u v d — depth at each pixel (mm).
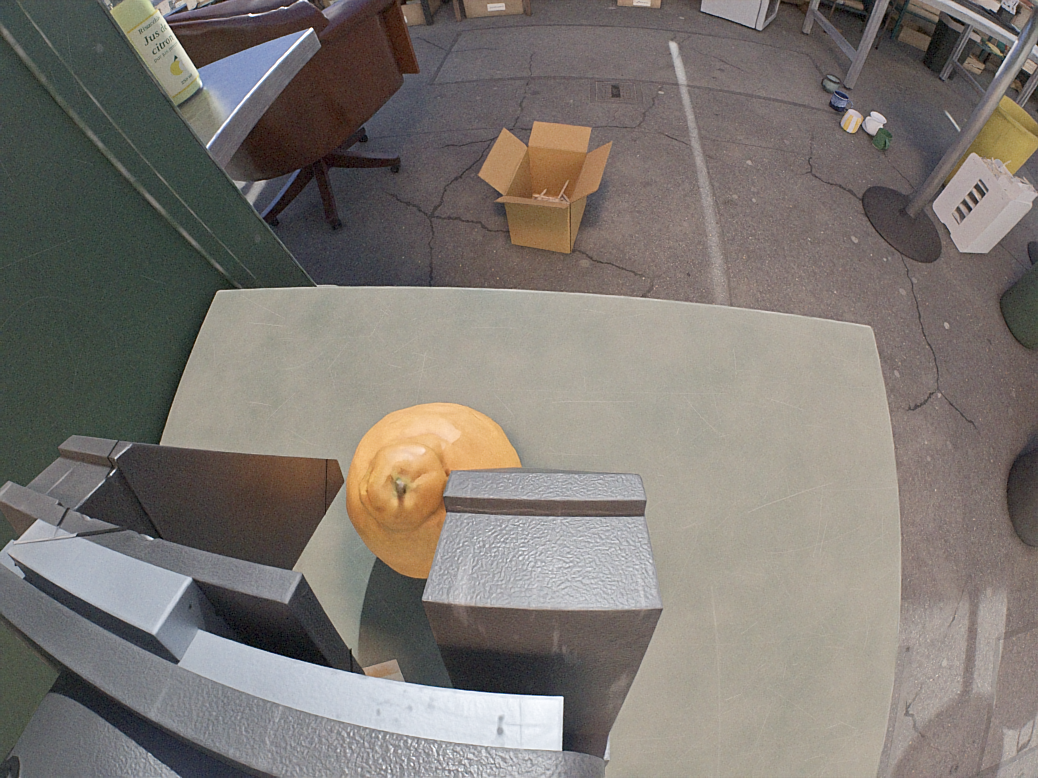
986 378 1018
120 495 59
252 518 99
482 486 53
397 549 132
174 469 73
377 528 132
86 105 134
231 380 237
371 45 1108
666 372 206
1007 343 1045
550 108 1730
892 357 1109
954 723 636
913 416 1027
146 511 65
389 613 178
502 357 220
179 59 312
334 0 2756
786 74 1761
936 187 1060
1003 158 971
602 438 198
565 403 206
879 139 1443
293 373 232
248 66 358
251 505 99
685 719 145
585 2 2271
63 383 160
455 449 137
